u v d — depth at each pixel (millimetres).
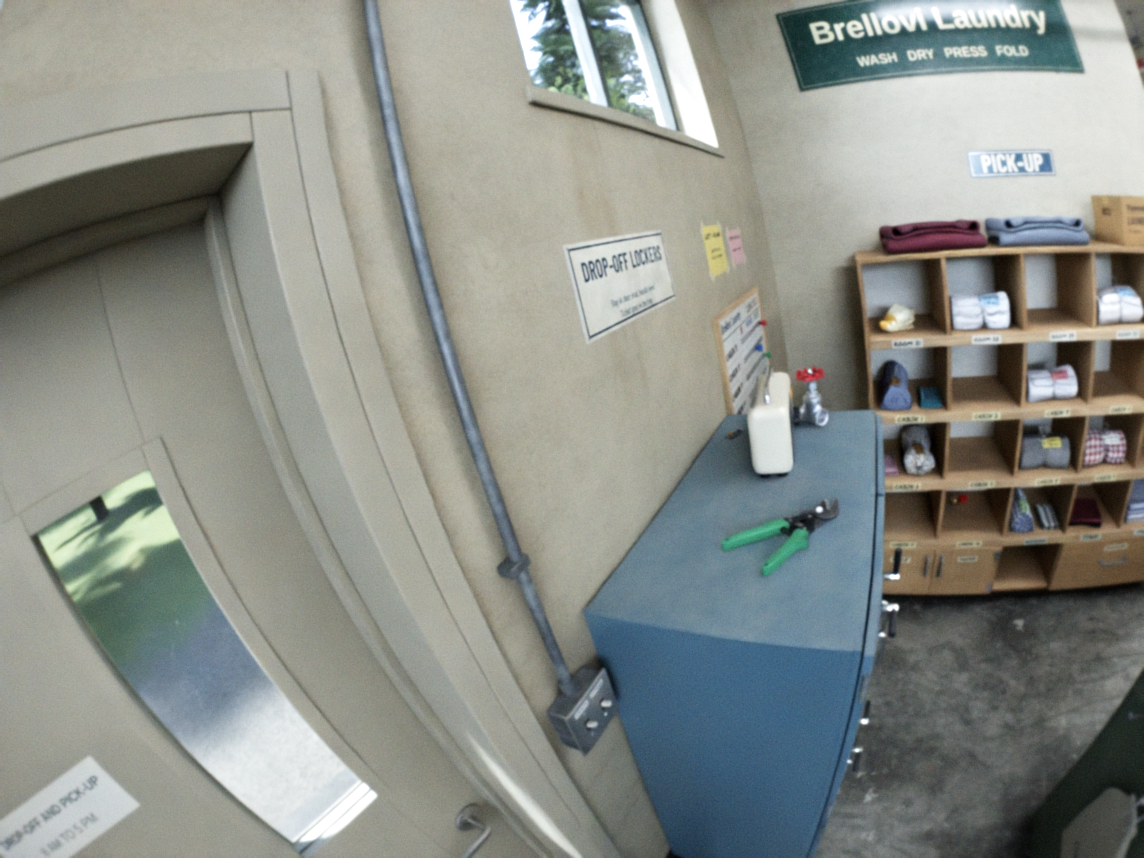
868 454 918
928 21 1263
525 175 651
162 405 367
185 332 390
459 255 547
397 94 454
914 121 1529
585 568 742
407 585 451
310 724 460
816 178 1878
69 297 268
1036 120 1188
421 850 548
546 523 667
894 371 1818
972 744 1085
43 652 200
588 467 761
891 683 1543
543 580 654
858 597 569
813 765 598
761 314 1757
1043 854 470
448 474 525
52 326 253
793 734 592
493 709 532
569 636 698
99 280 297
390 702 575
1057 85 1043
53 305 252
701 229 1274
